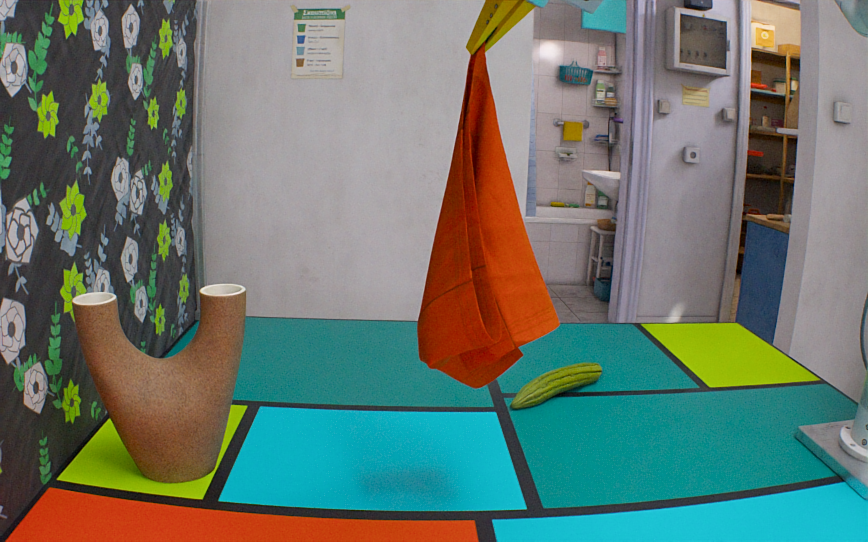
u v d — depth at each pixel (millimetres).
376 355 1063
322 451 738
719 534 571
